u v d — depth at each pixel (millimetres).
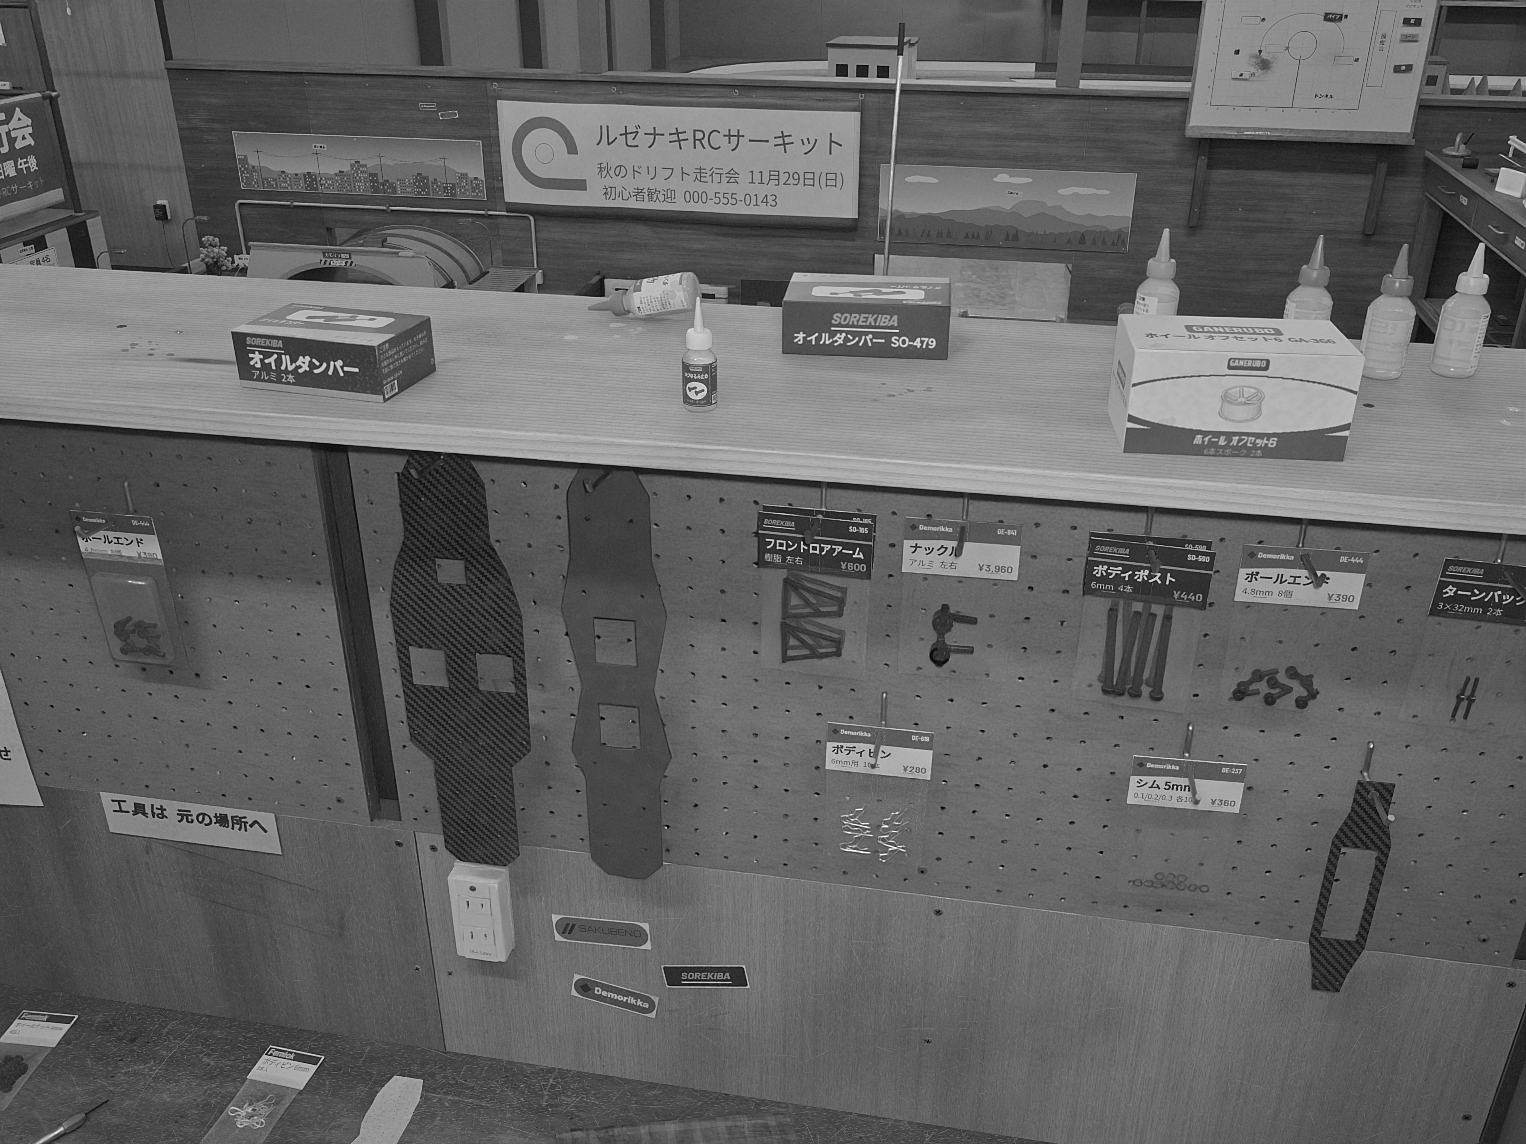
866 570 936
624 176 6233
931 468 805
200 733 1171
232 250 6787
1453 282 5807
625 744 1093
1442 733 958
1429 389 925
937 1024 1165
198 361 966
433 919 1219
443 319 1062
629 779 1065
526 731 1064
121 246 6890
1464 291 924
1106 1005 1122
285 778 1176
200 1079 1261
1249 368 786
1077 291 6114
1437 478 785
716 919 1158
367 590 1120
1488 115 5501
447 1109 1231
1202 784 987
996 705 1014
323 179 6526
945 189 6016
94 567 1080
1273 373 786
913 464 806
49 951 1334
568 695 1082
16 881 1298
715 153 6105
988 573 943
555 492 1002
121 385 919
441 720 1072
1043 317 6193
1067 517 937
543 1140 1201
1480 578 879
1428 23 5346
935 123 5905
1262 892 1045
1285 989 1082
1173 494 785
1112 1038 1137
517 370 951
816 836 1099
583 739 1055
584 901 1176
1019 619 979
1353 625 934
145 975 1324
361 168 6467
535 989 1235
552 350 993
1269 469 796
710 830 1116
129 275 1176
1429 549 900
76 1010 1337
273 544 1069
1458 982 1049
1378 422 867
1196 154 5768
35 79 6574
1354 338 5927
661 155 6151
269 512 1056
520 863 1170
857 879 1111
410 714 1074
